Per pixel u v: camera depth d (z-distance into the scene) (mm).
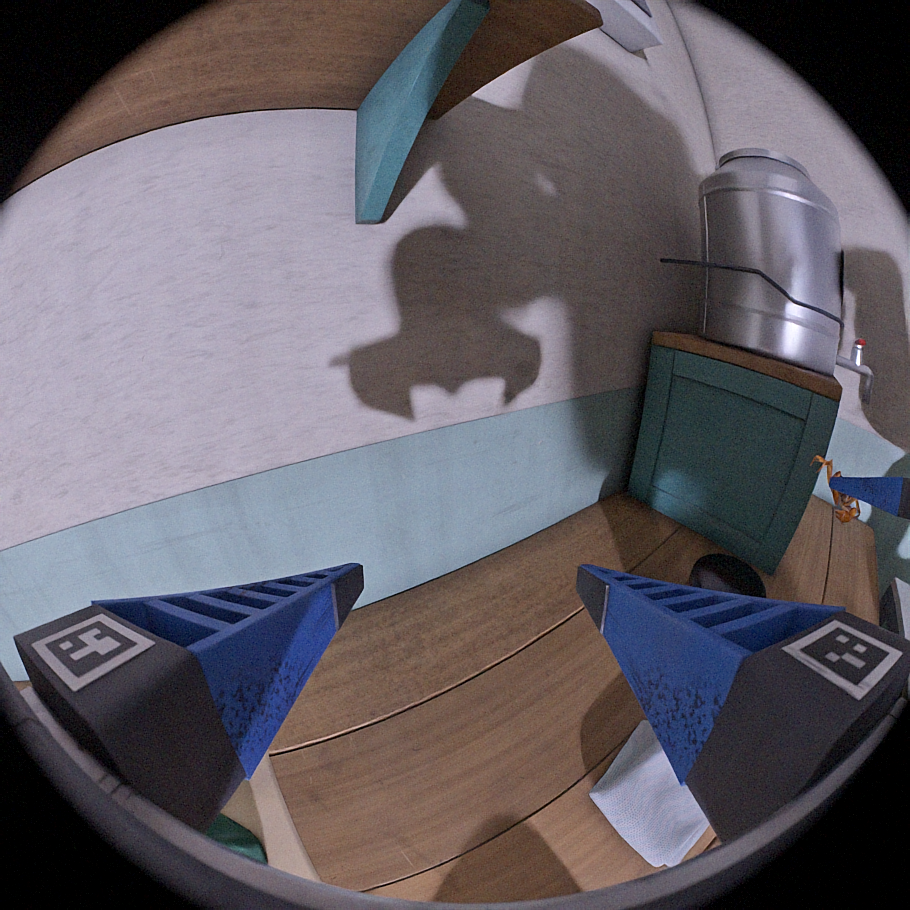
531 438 432
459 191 266
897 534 286
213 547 268
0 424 104
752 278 310
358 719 252
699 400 432
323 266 240
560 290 373
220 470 254
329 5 52
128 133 86
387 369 304
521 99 241
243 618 56
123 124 73
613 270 408
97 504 191
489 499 432
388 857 129
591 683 278
